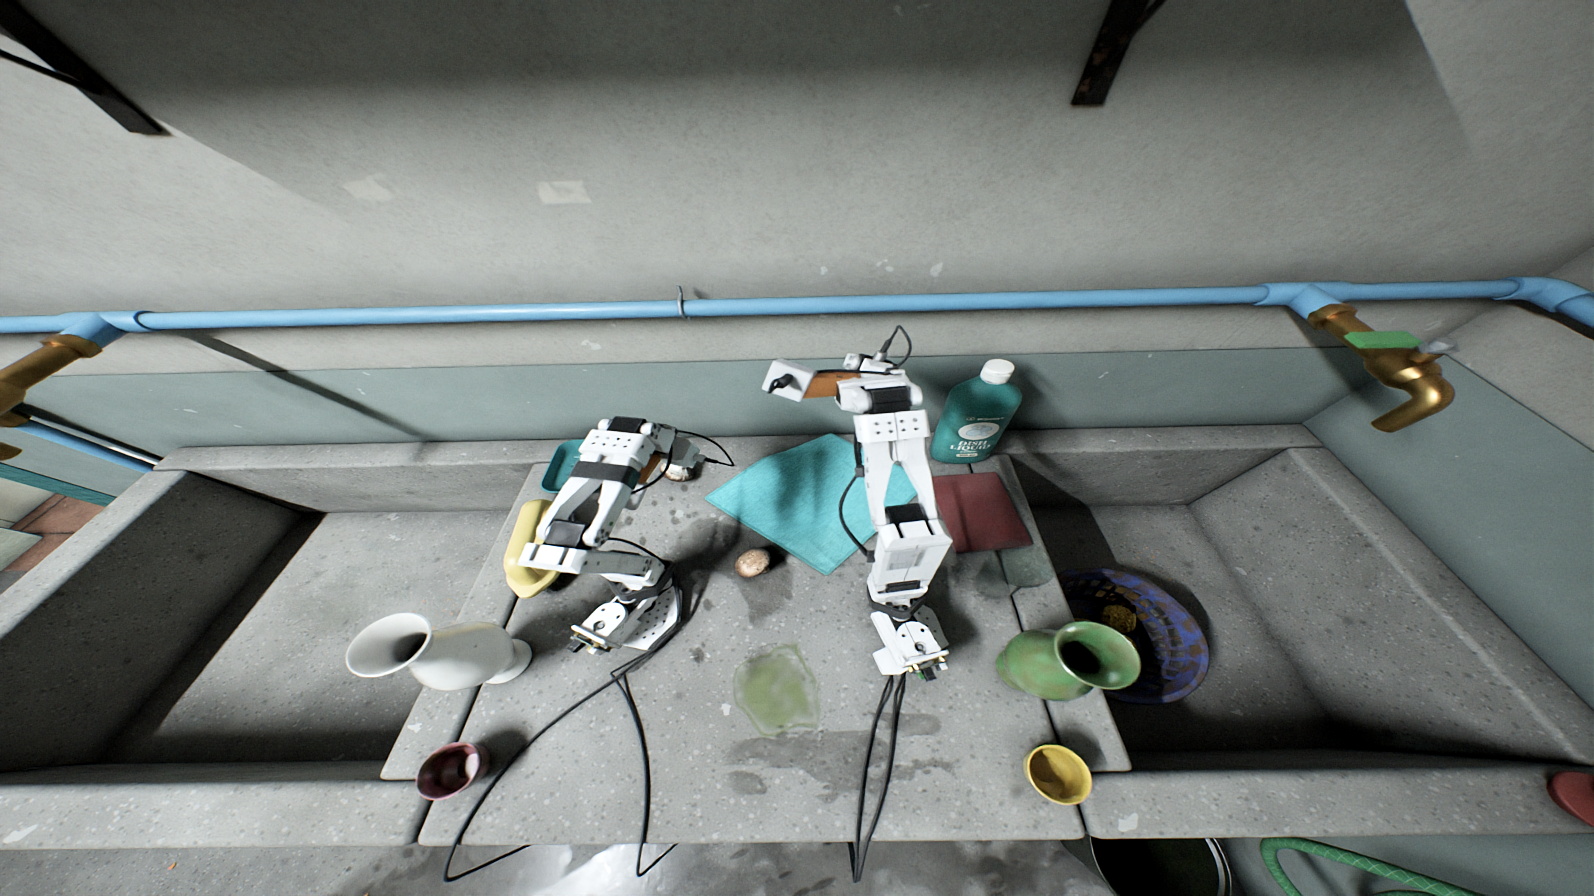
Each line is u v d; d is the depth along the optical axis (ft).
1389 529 2.104
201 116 1.203
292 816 1.500
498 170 1.332
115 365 2.048
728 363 2.072
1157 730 2.273
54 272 1.618
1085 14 1.047
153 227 1.474
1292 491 2.422
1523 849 1.807
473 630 1.560
